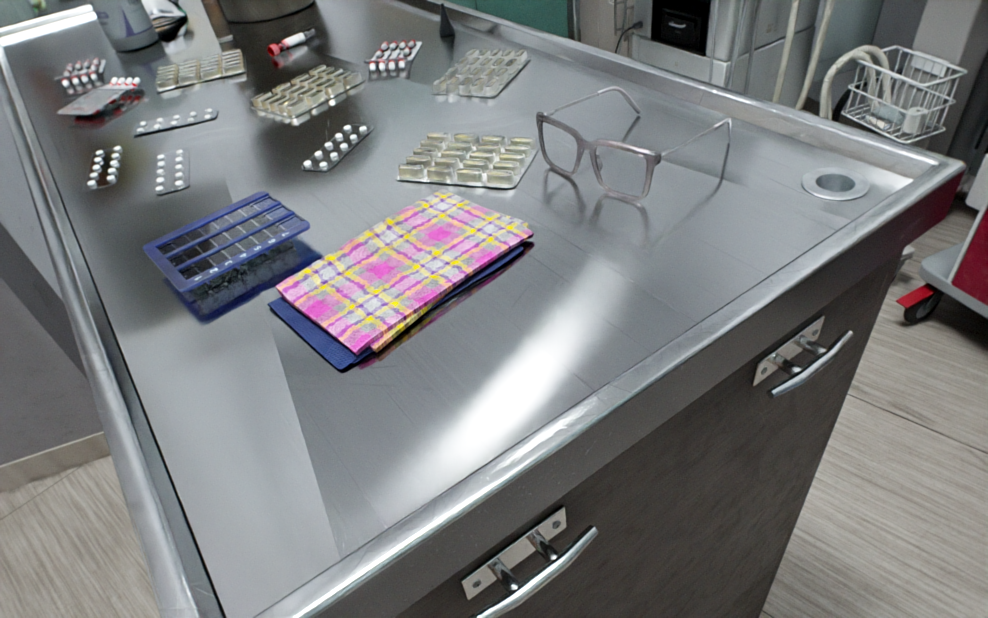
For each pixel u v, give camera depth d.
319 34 0.993
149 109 0.841
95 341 0.464
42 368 1.406
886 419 1.414
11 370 1.383
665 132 0.628
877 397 1.461
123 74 0.963
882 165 0.536
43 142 0.803
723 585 0.814
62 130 0.825
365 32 0.975
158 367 0.459
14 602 1.341
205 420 0.415
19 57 1.102
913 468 1.318
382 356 0.439
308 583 0.306
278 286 0.486
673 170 0.573
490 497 0.334
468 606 0.418
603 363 0.411
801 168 0.552
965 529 1.212
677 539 0.604
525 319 0.451
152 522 0.342
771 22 1.798
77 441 1.551
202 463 0.389
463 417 0.391
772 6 1.765
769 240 0.483
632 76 0.724
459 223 0.531
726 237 0.492
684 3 1.910
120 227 0.618
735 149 0.588
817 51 1.646
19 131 0.798
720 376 0.428
